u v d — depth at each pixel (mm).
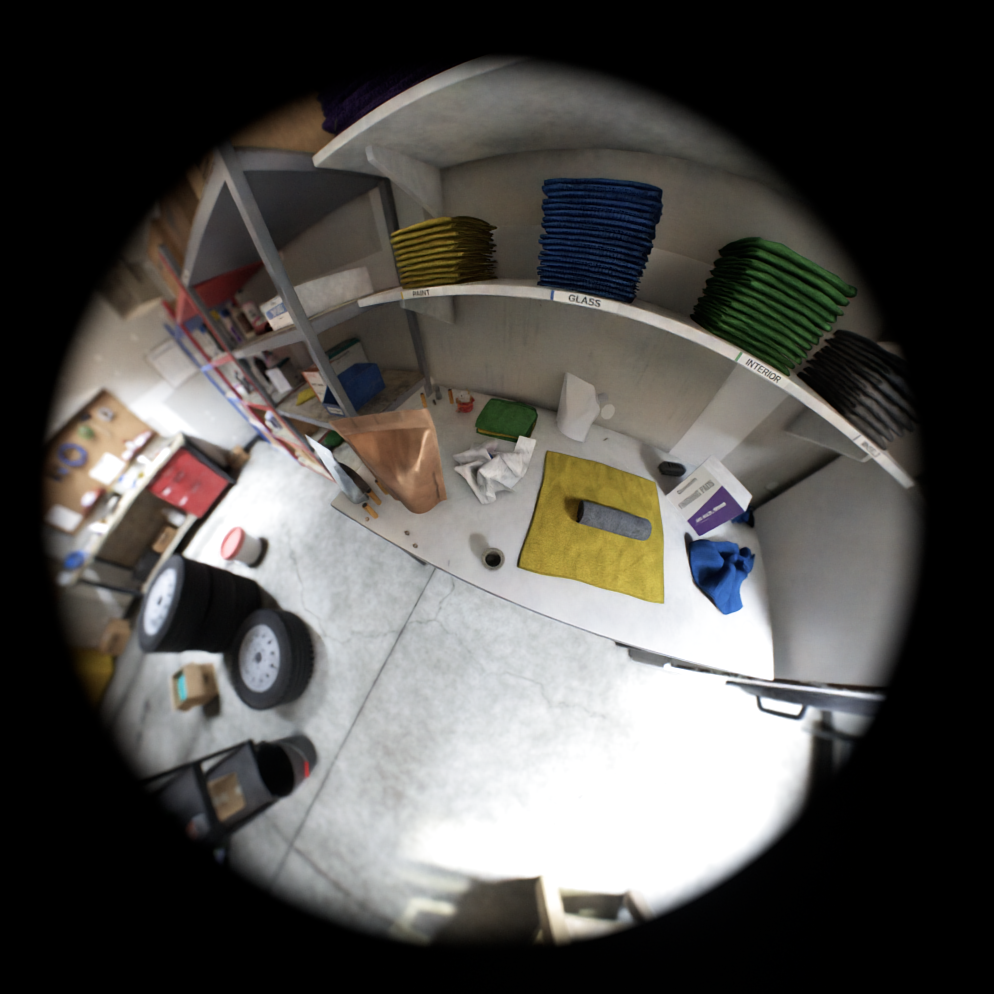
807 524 296
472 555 487
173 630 475
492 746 767
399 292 344
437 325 650
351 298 453
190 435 1390
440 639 1098
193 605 618
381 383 775
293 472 1872
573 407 621
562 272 253
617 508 533
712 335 197
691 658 314
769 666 246
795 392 151
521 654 1040
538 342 578
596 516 470
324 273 534
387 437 355
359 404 718
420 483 446
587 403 570
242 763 451
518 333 579
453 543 505
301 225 322
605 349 502
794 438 316
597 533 498
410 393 814
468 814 543
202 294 377
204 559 1310
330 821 431
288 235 347
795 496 352
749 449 444
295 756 540
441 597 1231
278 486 1780
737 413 402
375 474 442
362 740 751
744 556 381
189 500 1314
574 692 900
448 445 683
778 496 421
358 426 330
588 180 120
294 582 1256
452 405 809
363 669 984
